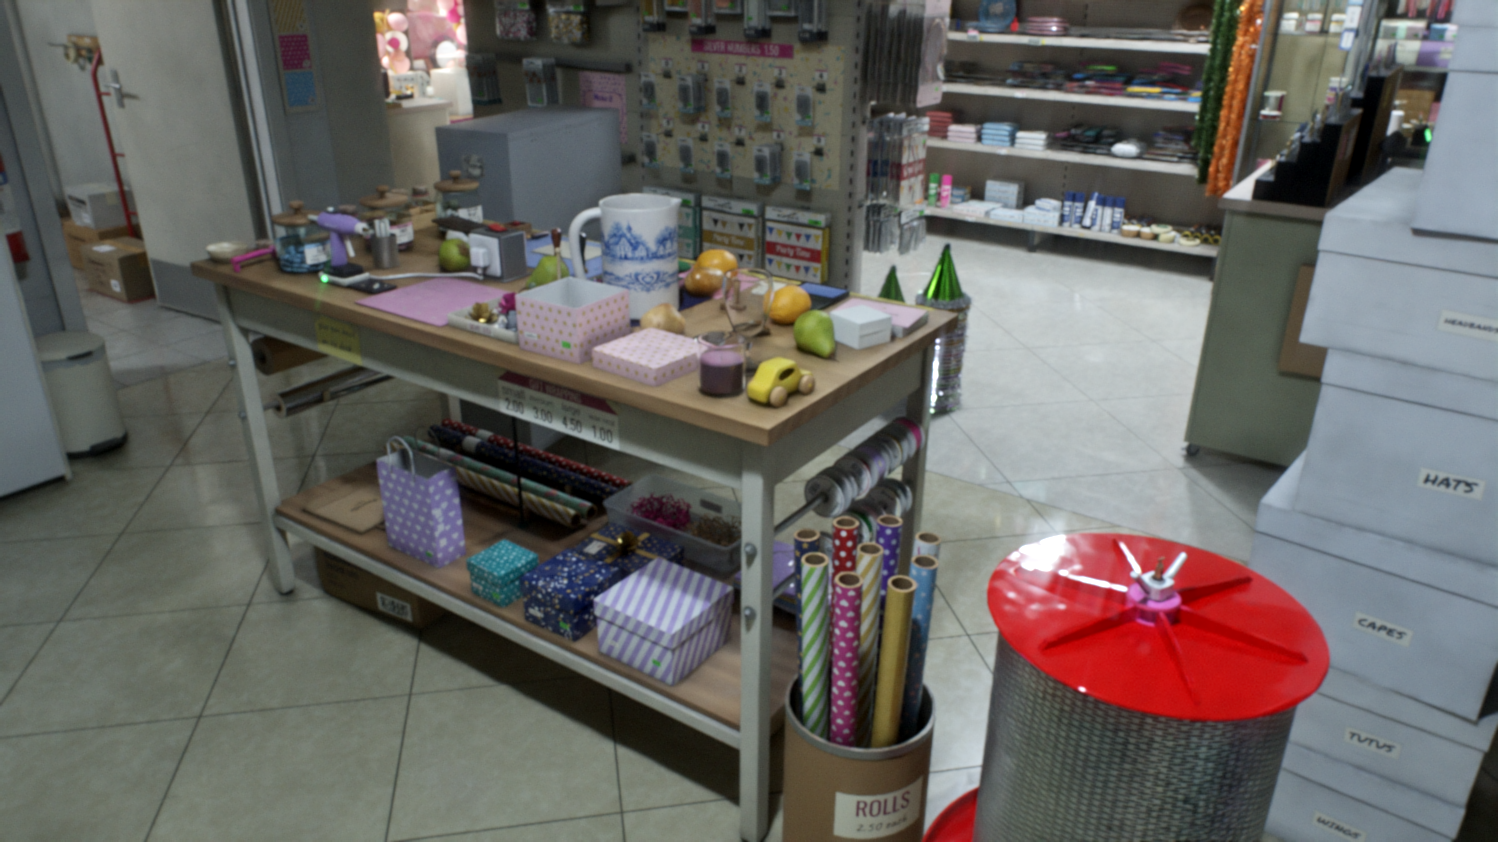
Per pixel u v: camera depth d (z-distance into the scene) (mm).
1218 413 3497
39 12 5522
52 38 5535
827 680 1708
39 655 2546
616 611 2072
